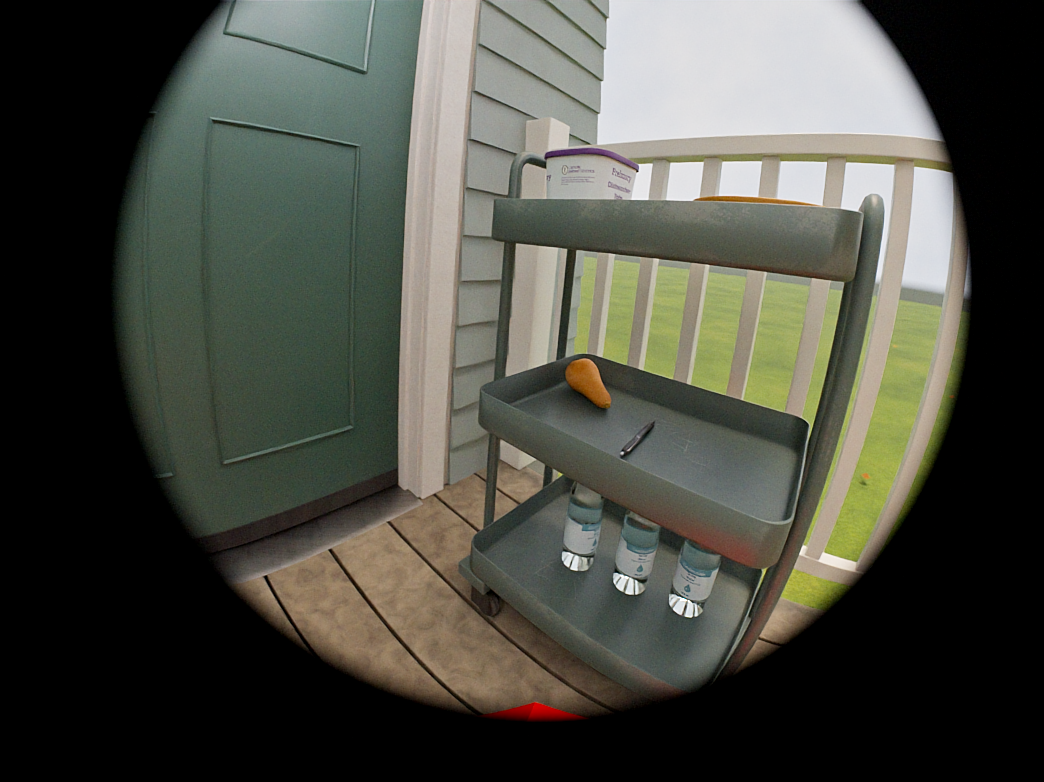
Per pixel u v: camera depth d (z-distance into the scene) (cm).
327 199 73.5
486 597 61.4
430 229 84.1
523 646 57.6
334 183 74.0
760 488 45.9
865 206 31.6
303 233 71.0
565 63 110.5
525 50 96.7
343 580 65.9
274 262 67.6
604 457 43.0
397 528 82.6
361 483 88.5
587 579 61.7
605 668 43.9
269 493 71.5
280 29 60.0
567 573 62.8
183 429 57.9
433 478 95.3
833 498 62.1
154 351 53.4
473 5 81.0
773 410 58.5
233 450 65.4
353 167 76.4
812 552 63.9
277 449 71.7
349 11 68.8
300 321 73.1
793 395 67.0
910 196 53.3
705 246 34.8
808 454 49.1
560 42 106.3
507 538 70.1
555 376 74.8
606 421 62.5
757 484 46.8
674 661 45.9
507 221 51.1
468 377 100.6
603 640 49.9
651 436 58.6
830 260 28.4
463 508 92.3
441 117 80.6
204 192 56.3
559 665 54.3
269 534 71.5
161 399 54.7
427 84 81.9
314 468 79.0
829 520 62.3
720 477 48.2
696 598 52.9
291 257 69.9
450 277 89.7
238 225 61.8
